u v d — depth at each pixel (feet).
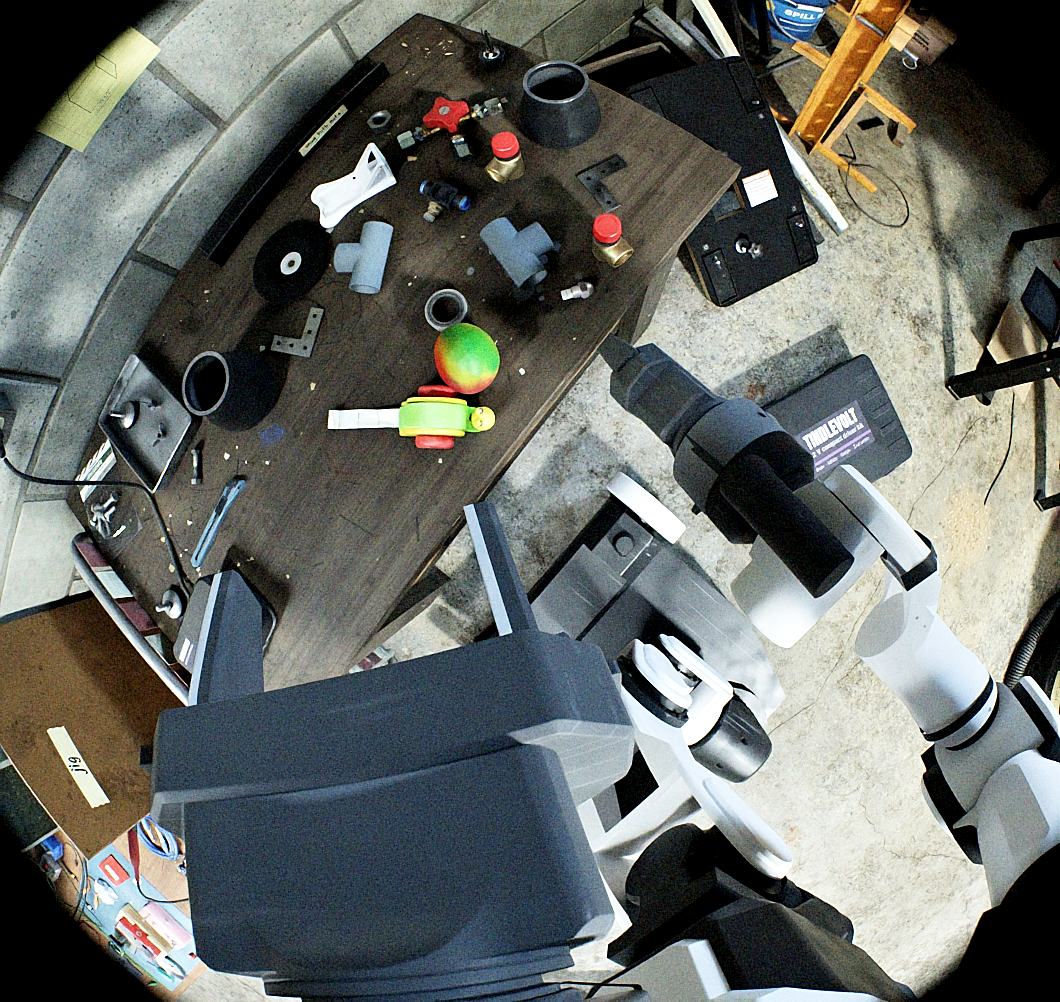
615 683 0.398
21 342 1.445
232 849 0.272
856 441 4.039
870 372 3.995
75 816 1.564
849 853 4.526
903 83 4.077
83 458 2.202
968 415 4.264
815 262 4.283
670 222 1.927
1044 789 0.677
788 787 4.563
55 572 2.406
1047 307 4.054
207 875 0.255
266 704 0.348
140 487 2.088
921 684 1.061
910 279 4.260
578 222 1.957
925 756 1.196
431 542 2.052
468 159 1.961
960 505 4.310
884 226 4.255
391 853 0.276
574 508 4.628
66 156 1.108
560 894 0.253
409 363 2.032
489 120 1.964
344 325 2.048
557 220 1.963
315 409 2.071
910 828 4.452
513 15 2.507
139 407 2.141
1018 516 4.238
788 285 4.387
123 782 1.981
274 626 2.084
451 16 2.170
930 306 4.252
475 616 4.735
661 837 1.675
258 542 2.116
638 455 4.567
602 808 1.960
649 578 4.047
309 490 2.086
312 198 2.019
